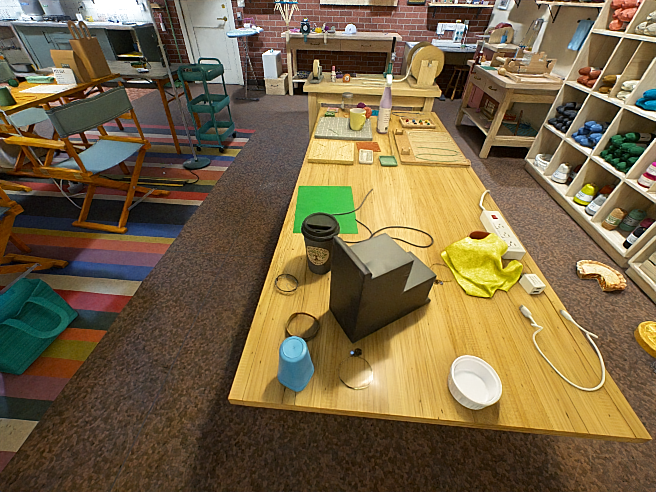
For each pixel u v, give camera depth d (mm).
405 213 991
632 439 498
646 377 1308
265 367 575
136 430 1115
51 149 2625
